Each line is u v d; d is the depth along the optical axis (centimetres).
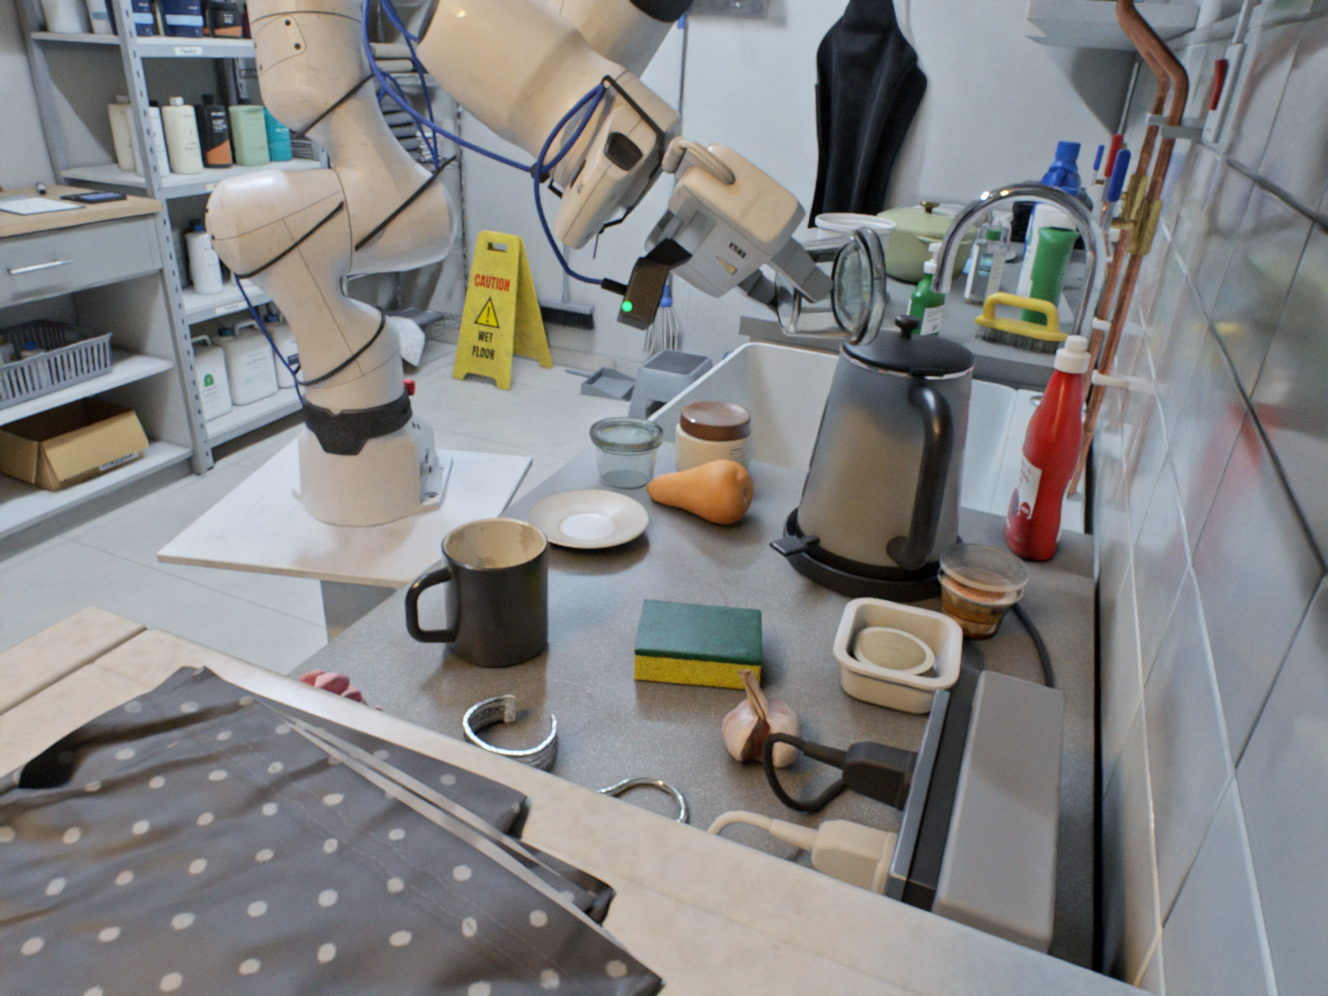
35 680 27.7
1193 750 45.2
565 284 393.3
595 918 20.9
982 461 160.1
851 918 21.4
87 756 23.5
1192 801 43.3
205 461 299.6
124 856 20.8
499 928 19.9
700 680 71.3
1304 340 43.1
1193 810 42.8
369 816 22.3
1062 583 88.9
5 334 263.8
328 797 22.8
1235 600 44.3
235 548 100.0
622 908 21.3
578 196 55.9
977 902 40.3
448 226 98.6
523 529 75.0
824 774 63.6
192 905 19.7
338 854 21.2
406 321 396.1
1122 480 93.8
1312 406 39.7
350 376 99.2
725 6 327.5
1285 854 31.2
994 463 131.4
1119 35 175.5
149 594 235.6
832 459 83.5
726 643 71.5
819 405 168.8
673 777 62.6
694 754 64.7
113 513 272.7
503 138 61.5
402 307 419.8
